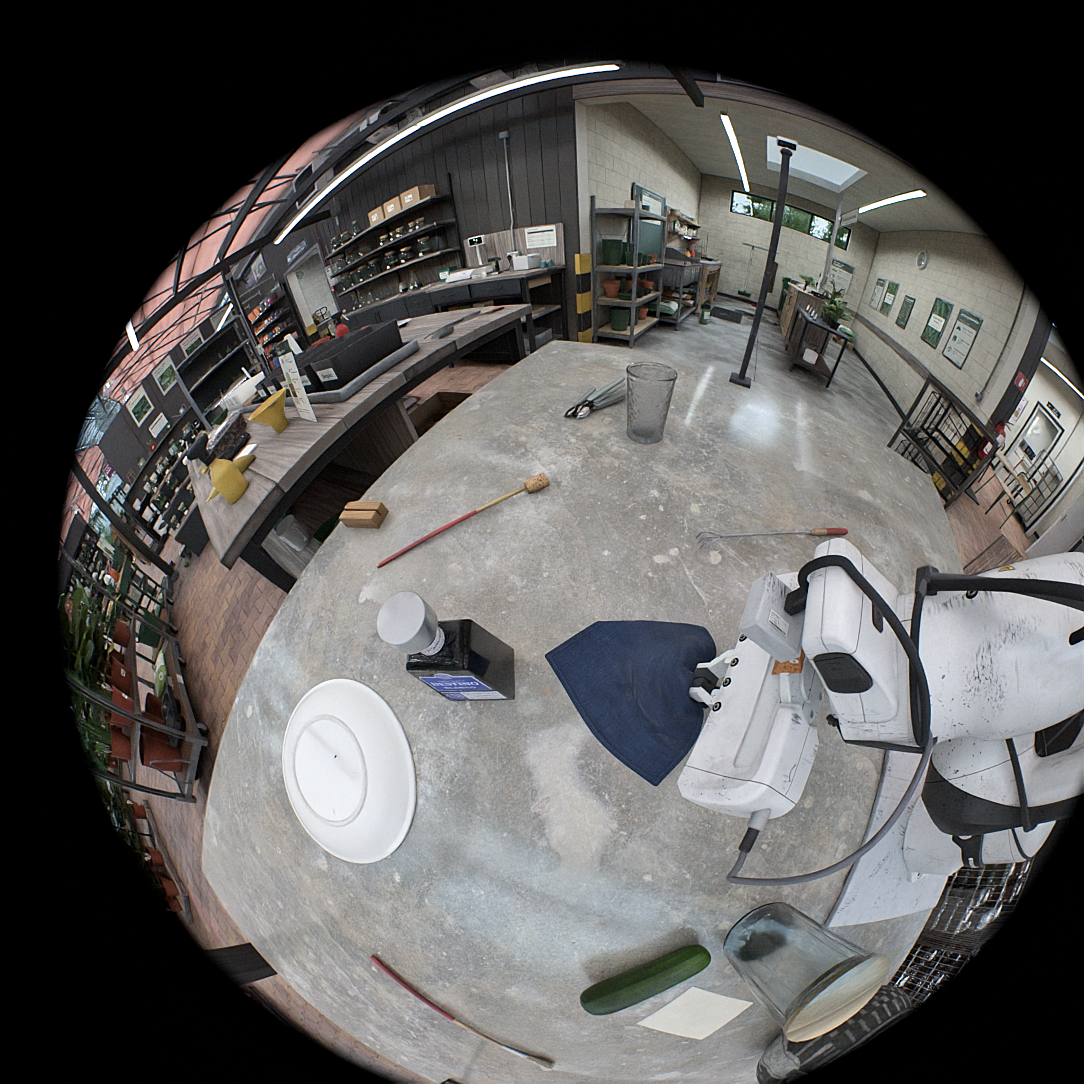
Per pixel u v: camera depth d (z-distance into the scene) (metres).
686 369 0.708
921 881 0.139
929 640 0.086
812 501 0.473
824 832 0.237
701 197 2.710
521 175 0.948
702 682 0.254
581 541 0.432
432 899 0.214
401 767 0.282
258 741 0.278
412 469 0.526
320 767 0.258
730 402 0.625
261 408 0.441
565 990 0.155
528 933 0.201
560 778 0.293
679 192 2.108
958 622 0.076
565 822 0.270
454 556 0.426
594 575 0.406
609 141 0.717
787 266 3.404
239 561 1.474
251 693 0.314
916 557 0.418
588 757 0.304
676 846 0.253
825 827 0.240
